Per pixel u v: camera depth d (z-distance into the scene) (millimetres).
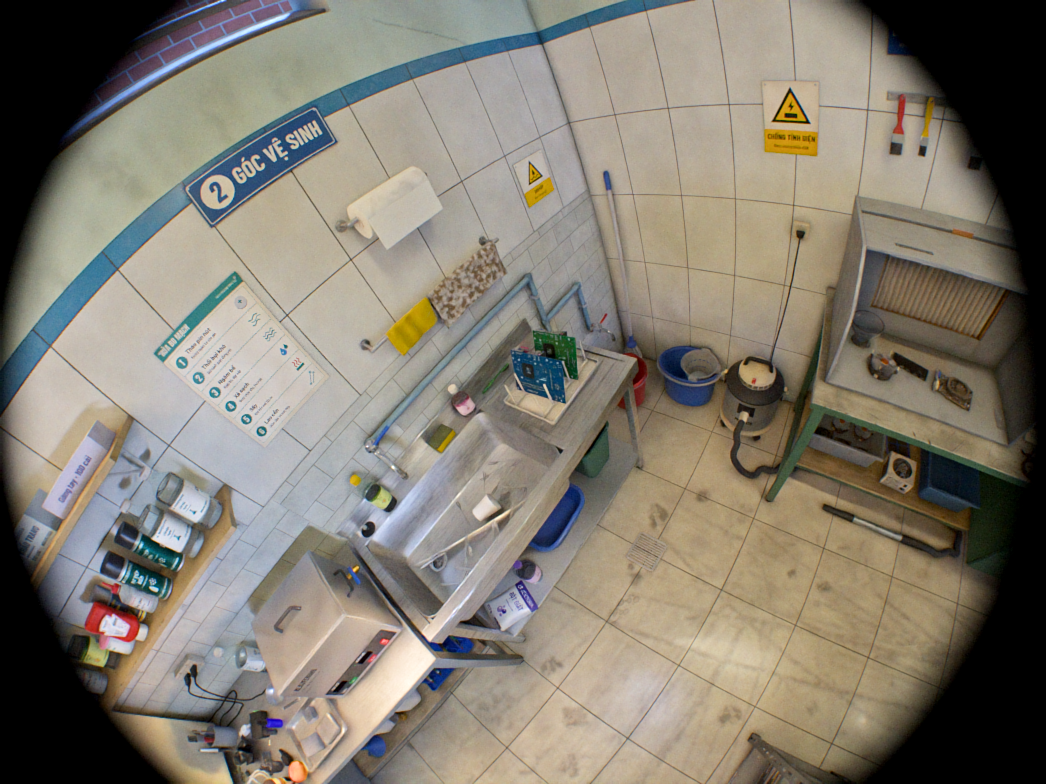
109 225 421
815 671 896
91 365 466
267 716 763
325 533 1104
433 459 1308
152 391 601
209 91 466
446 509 1398
